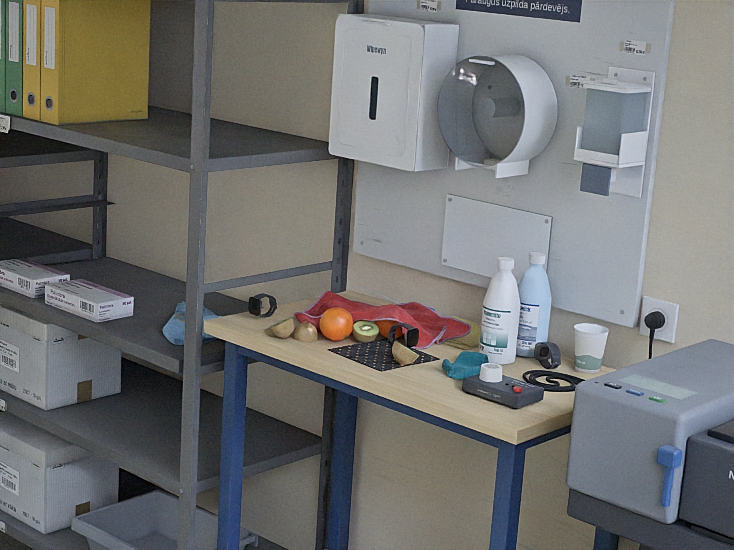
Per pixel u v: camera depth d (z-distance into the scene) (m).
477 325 3.155
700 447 2.292
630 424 2.355
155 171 3.993
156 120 3.671
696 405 2.341
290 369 3.043
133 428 3.631
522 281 3.013
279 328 3.030
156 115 3.764
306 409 3.695
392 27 3.118
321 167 3.534
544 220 3.052
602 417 2.393
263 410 3.813
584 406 2.415
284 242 3.665
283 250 3.672
